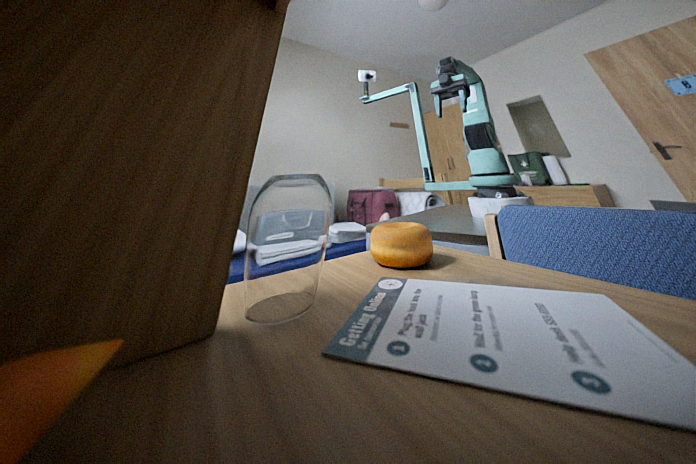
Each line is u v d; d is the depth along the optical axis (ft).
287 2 1.066
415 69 12.576
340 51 10.542
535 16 8.856
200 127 0.720
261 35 1.007
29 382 0.268
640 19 7.432
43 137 0.535
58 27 0.639
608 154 7.181
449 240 1.454
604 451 0.282
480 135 2.267
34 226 0.475
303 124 8.068
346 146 8.653
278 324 0.577
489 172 2.066
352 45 10.133
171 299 0.532
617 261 0.809
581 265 0.876
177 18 0.835
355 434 0.314
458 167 9.291
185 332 0.521
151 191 0.594
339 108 9.294
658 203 4.158
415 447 0.296
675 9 6.873
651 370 0.386
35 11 0.627
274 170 6.845
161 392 0.396
